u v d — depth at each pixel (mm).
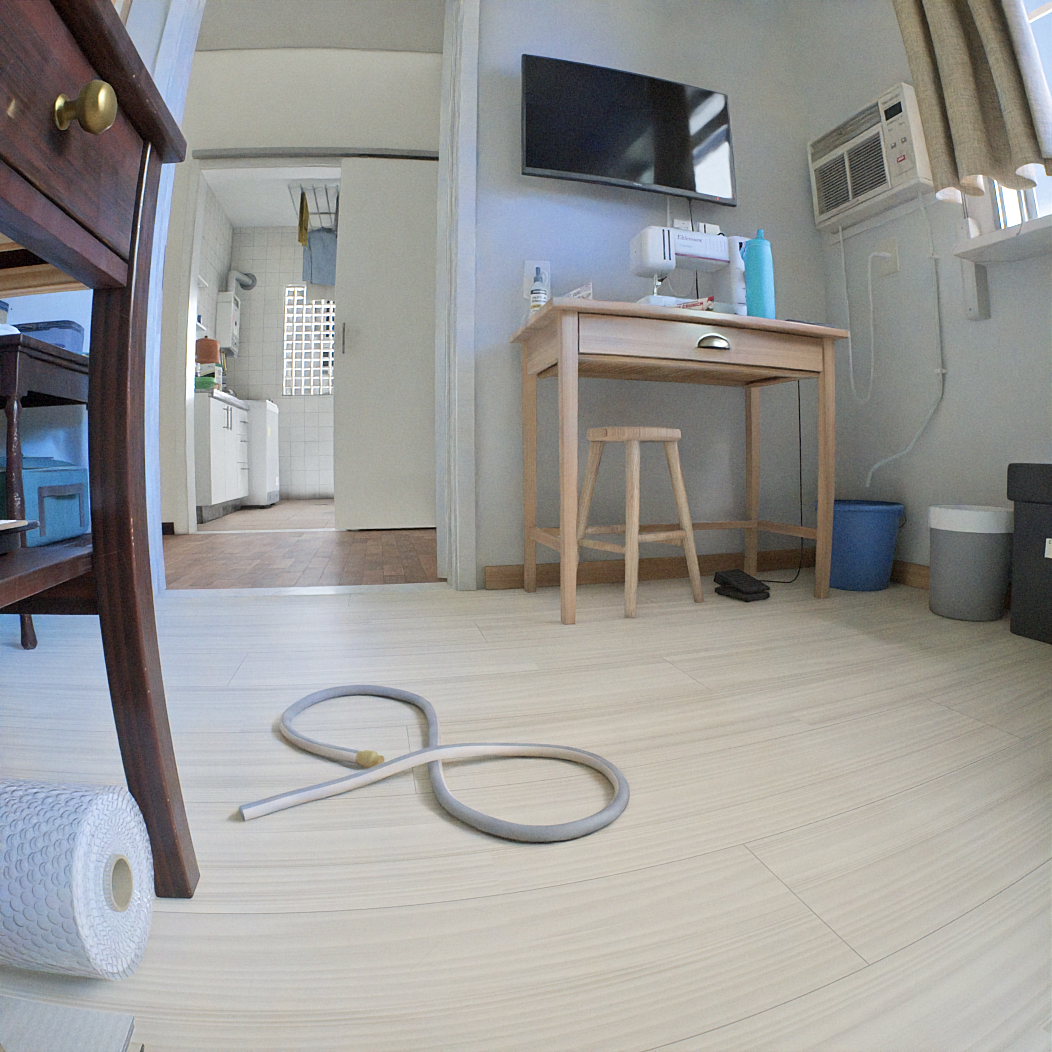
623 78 1670
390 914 442
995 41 918
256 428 4831
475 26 1626
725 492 1955
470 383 1717
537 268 1484
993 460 1377
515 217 1723
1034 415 1240
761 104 1902
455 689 983
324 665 1084
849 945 372
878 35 1515
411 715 872
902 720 773
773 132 1920
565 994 357
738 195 1898
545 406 1788
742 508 1976
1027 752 616
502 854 536
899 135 1446
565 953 400
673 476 1562
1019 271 1229
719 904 447
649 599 1631
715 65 1848
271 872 483
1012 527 1184
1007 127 970
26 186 233
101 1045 225
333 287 5550
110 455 394
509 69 1678
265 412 4840
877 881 444
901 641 1142
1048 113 885
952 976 311
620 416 1847
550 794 650
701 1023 320
